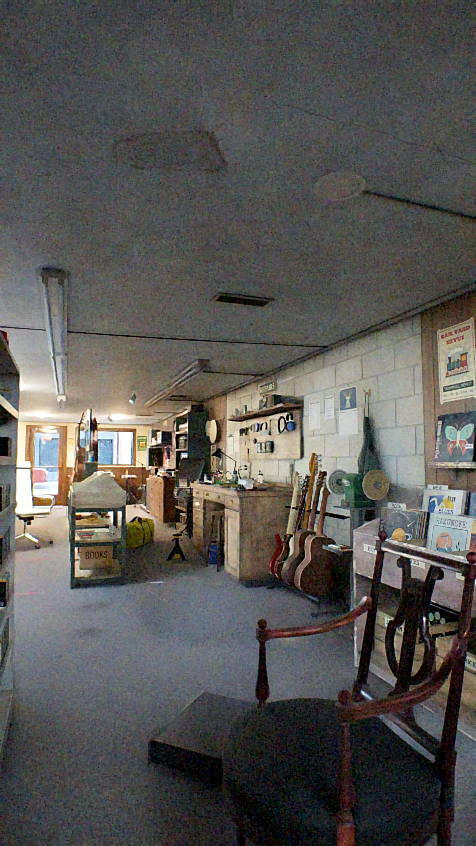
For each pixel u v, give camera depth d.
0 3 0.999
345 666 2.735
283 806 1.040
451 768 1.147
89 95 1.283
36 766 1.793
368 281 2.666
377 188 1.742
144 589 4.404
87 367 5.147
